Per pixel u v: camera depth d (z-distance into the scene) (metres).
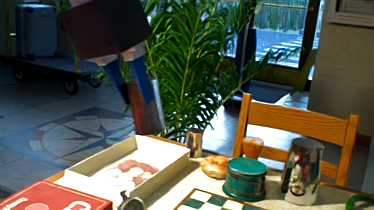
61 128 3.416
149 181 0.944
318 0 5.111
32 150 2.957
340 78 3.570
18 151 2.918
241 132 1.449
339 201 1.006
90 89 4.654
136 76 0.563
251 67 1.517
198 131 1.205
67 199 0.843
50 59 4.709
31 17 4.388
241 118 1.447
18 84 4.614
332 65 3.578
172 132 1.646
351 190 1.067
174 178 1.054
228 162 1.009
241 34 4.143
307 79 5.389
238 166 0.991
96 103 4.162
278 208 0.950
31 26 4.414
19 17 4.440
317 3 5.124
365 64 3.450
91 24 0.531
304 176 0.956
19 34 4.499
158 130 0.606
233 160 1.023
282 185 0.996
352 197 0.971
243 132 1.447
